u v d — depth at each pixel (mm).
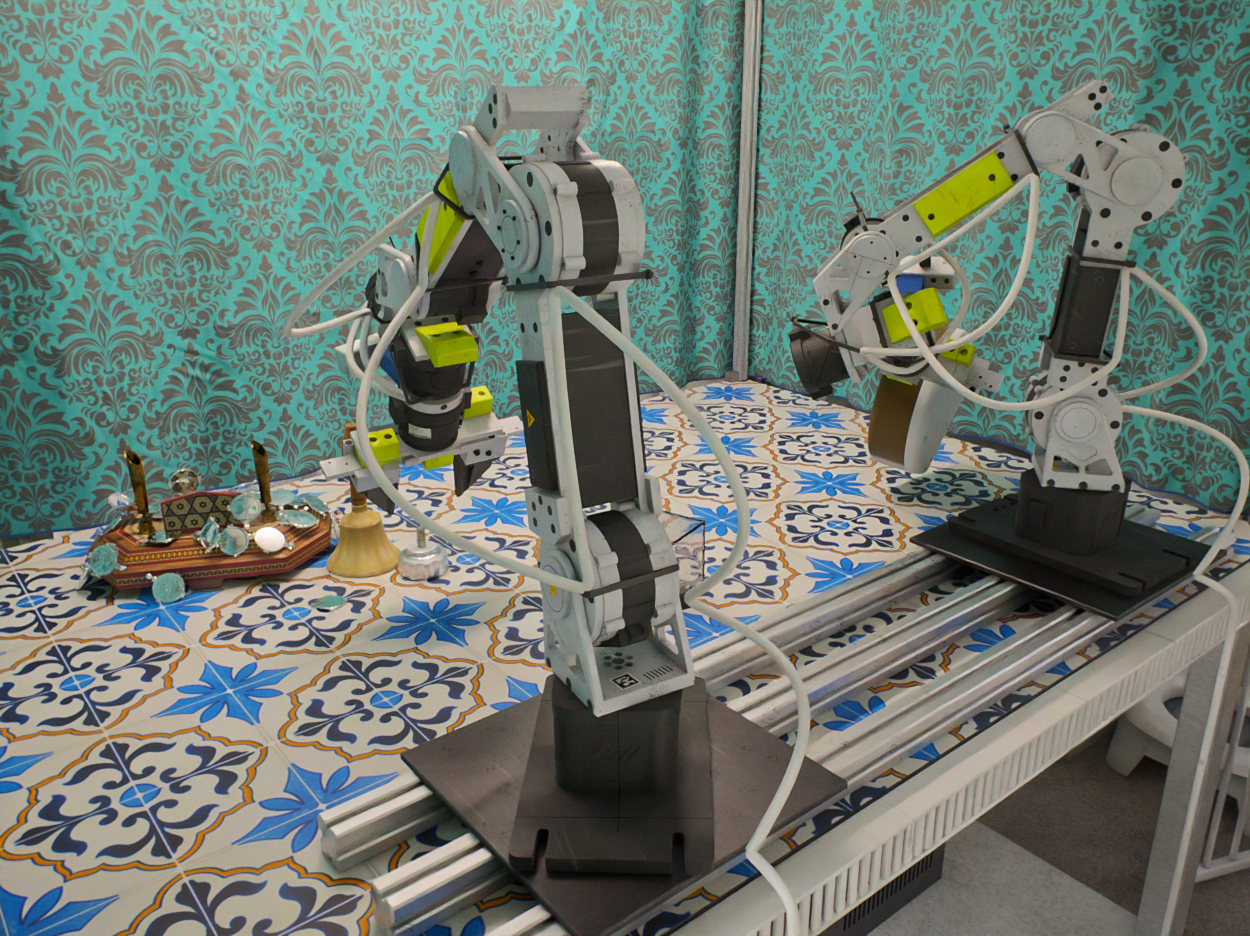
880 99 1514
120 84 1138
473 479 1050
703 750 727
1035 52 1325
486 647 954
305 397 1361
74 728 837
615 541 654
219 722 843
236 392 1305
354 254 706
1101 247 948
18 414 1156
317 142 1290
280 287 1298
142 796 756
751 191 1720
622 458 675
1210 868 1794
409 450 959
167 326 1242
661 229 1662
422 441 952
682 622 684
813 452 1466
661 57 1570
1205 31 1175
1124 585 970
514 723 776
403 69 1331
